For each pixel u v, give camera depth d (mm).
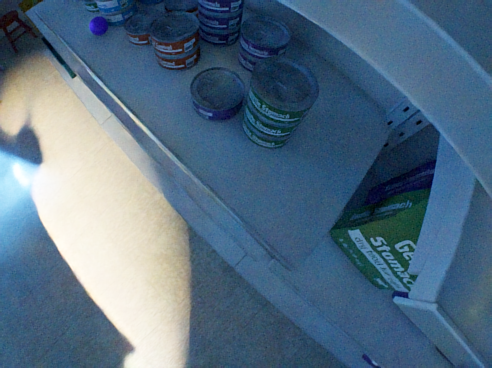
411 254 291
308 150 352
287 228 315
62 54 791
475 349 78
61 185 1081
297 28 408
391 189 433
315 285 464
